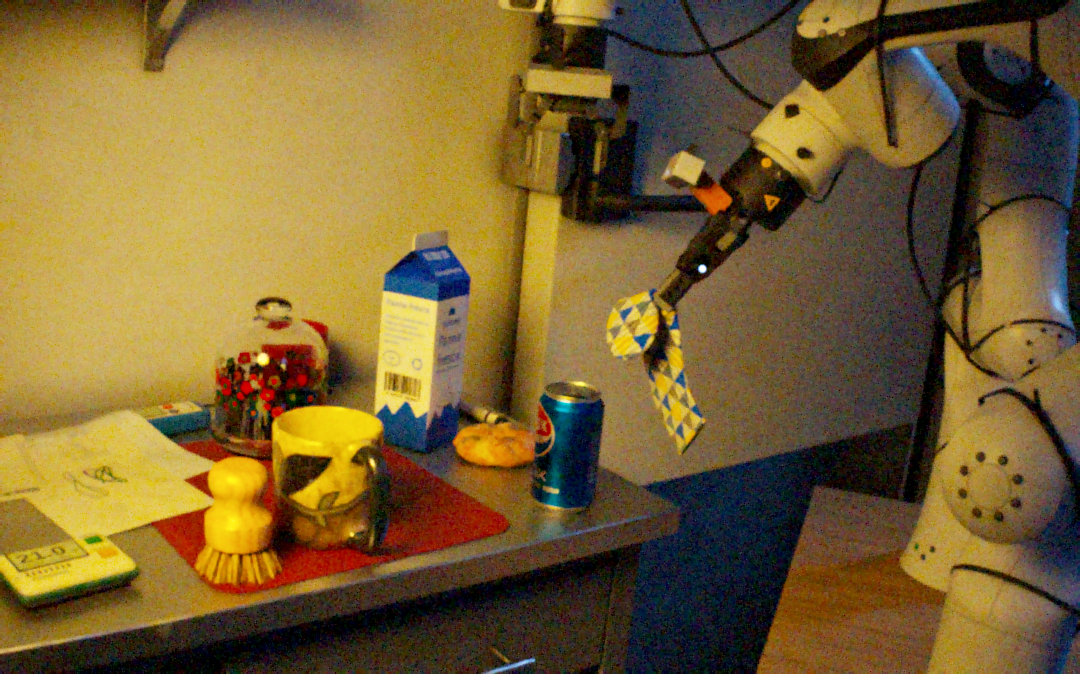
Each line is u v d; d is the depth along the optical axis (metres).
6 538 0.884
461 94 1.434
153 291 1.252
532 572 1.050
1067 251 2.034
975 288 1.268
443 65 1.407
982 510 0.711
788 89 1.675
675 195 1.466
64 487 1.000
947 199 2.016
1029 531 0.700
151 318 1.259
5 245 1.135
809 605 1.232
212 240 1.281
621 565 1.115
